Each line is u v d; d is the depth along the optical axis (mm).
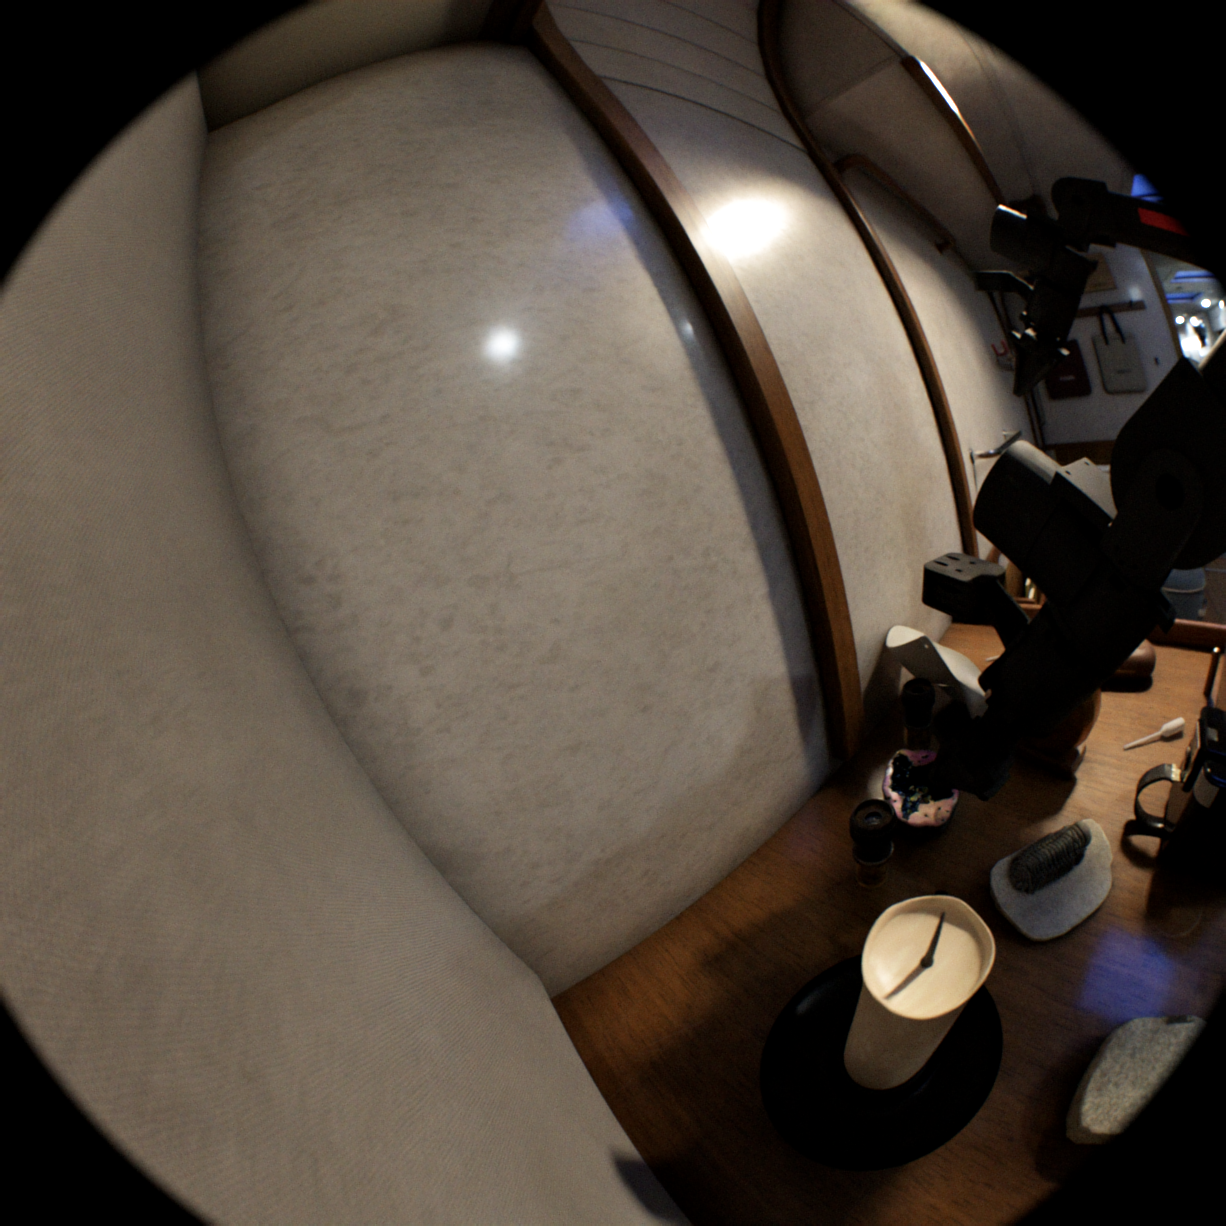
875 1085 88
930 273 520
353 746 187
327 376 157
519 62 130
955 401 519
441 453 192
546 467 218
